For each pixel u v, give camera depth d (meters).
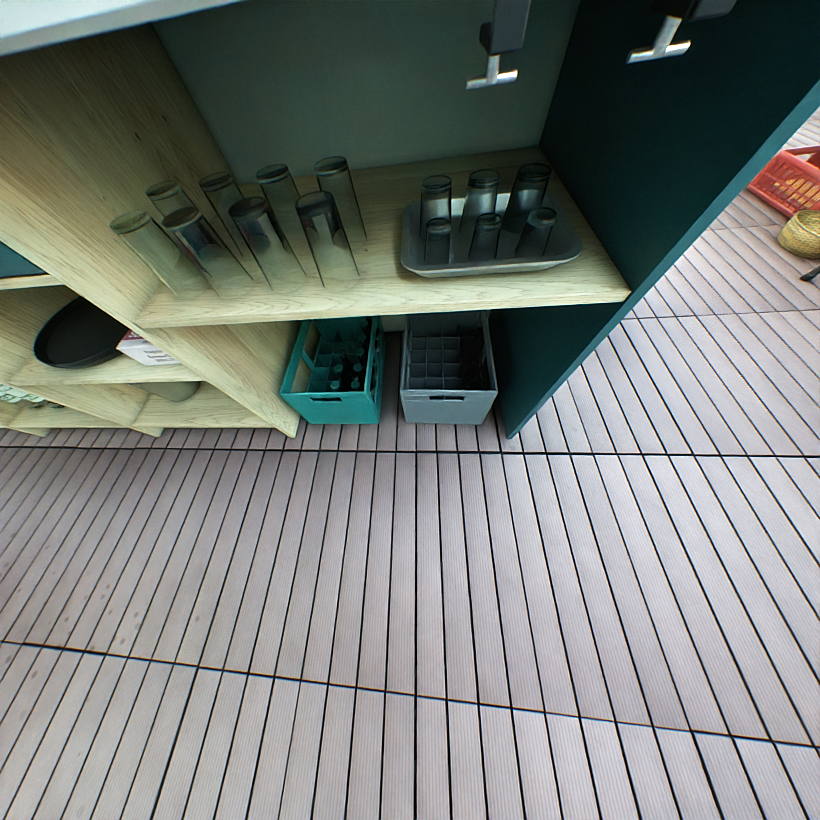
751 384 0.870
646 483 0.758
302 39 0.483
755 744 0.507
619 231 0.358
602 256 0.380
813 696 0.529
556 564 0.687
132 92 0.440
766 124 0.204
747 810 0.472
